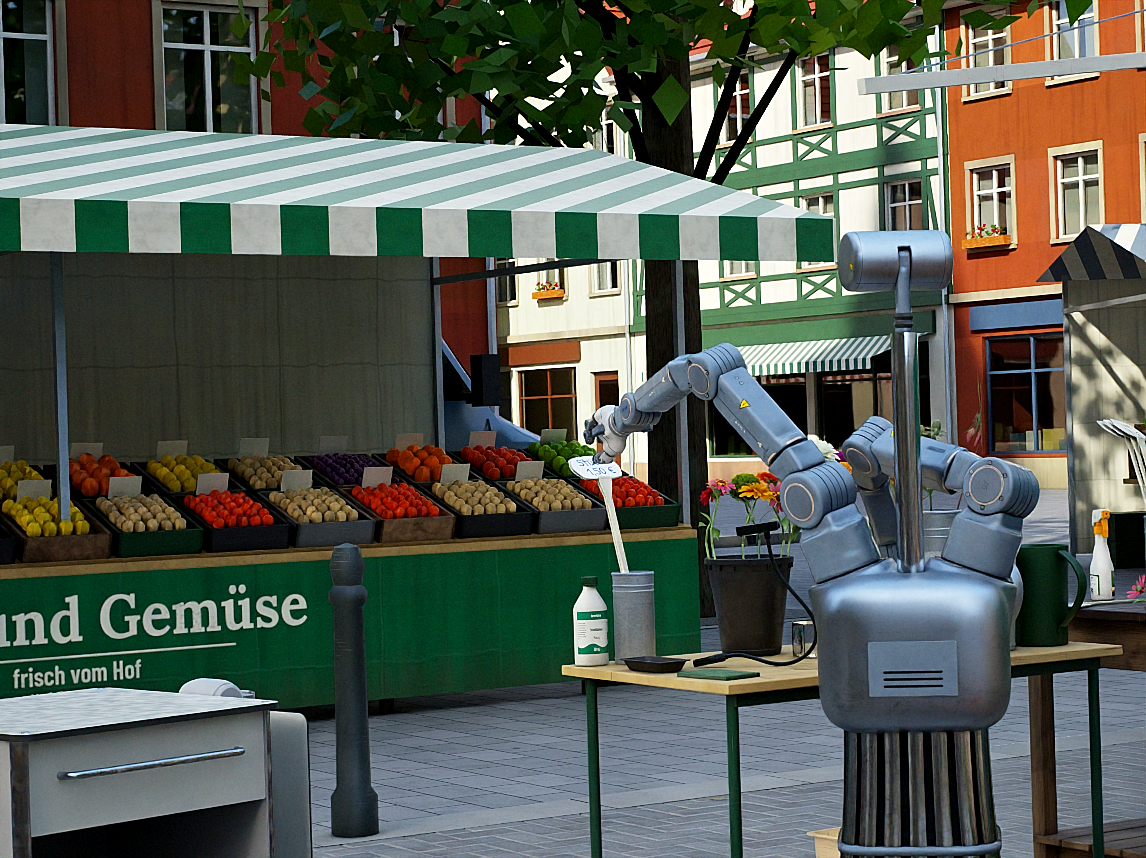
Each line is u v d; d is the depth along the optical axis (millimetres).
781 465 4816
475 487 11775
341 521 11118
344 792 7846
